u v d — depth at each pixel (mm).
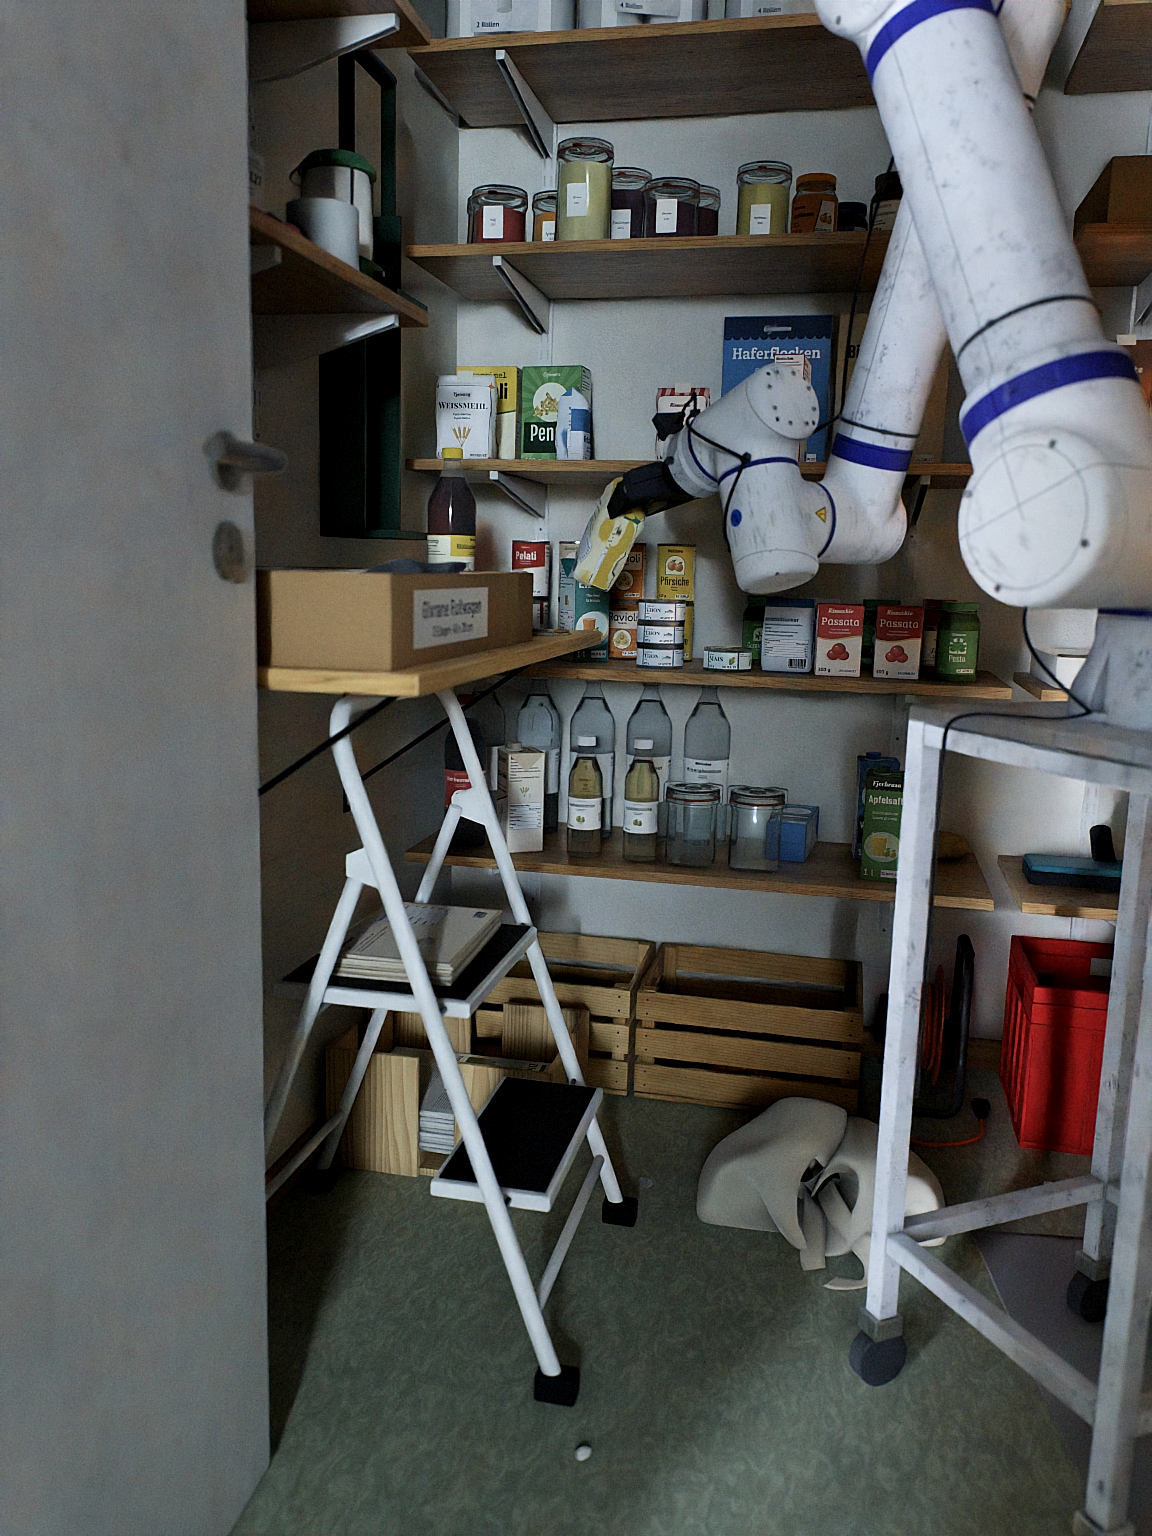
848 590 2323
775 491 1432
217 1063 1118
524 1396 1422
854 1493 1286
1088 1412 1142
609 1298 1617
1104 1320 1597
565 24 2064
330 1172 1865
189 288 990
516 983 2235
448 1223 1789
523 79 2089
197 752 1047
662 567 2256
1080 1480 1313
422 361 2235
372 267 1558
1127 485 1024
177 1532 1092
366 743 2086
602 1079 2226
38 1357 867
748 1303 1614
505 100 2194
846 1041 2113
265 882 1747
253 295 1465
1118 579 1061
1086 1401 1143
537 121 2191
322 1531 1217
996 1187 1937
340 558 1932
